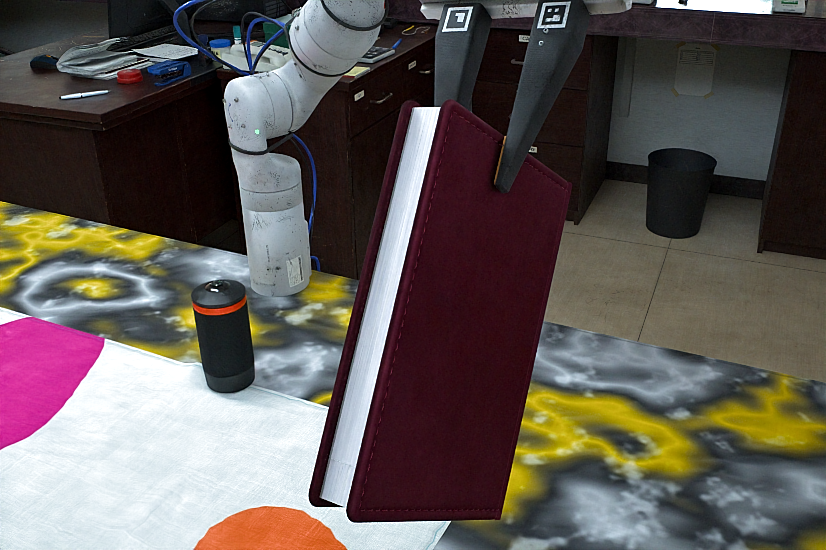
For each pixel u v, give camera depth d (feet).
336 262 8.644
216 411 3.275
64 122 7.084
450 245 1.385
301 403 3.316
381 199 1.370
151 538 2.670
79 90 7.525
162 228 8.199
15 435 3.152
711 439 3.080
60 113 7.002
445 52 1.574
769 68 10.528
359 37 3.101
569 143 10.095
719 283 9.163
